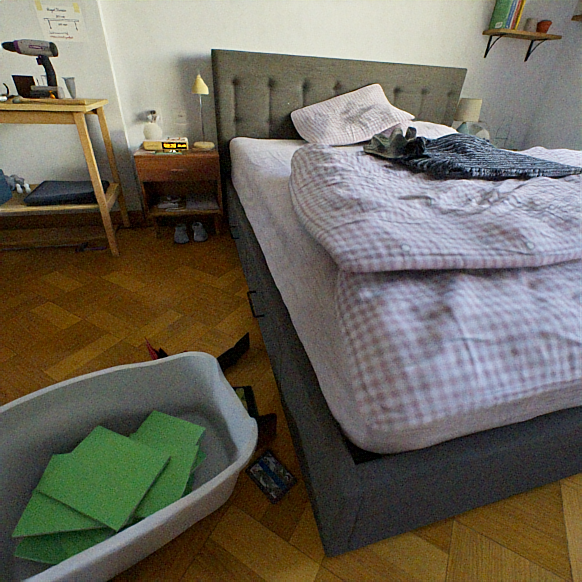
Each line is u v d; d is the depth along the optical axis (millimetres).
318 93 2113
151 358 1243
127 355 1250
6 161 1961
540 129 2806
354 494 566
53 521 690
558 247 605
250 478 889
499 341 486
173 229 2276
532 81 2681
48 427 825
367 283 560
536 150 1477
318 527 731
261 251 1326
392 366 449
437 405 431
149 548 708
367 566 740
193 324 1424
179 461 817
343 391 617
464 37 2359
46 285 1622
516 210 737
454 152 1131
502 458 665
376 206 643
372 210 623
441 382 439
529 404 672
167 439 873
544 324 507
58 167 2048
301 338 868
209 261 1911
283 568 730
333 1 2039
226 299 1595
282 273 1034
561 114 2635
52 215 2163
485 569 746
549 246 597
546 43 2546
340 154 937
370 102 2071
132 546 650
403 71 2183
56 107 1462
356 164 939
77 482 748
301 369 795
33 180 2048
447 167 910
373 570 734
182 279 1730
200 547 755
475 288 561
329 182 763
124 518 693
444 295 532
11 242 1959
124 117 2059
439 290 554
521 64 2580
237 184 1892
